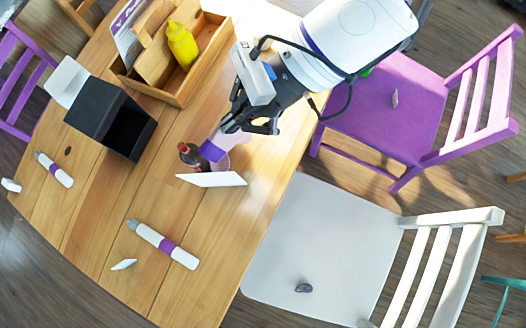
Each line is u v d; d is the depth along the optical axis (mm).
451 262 1252
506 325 1119
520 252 1220
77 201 662
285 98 417
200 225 633
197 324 577
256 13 768
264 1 779
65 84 562
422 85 1001
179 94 652
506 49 617
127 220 625
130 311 1274
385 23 305
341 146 1431
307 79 379
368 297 834
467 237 532
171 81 717
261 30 751
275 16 761
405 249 1289
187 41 611
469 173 1357
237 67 381
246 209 636
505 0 1504
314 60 356
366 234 885
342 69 363
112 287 603
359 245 878
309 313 834
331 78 375
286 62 376
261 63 378
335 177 1395
